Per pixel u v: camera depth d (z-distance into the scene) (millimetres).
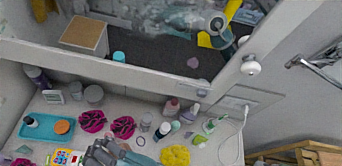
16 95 718
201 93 407
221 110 866
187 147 825
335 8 381
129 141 794
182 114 824
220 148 849
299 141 1087
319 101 688
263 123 942
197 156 813
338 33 430
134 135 811
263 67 572
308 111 765
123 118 792
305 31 439
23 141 724
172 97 830
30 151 694
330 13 391
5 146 705
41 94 830
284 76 594
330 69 535
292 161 1278
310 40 459
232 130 906
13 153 698
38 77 727
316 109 741
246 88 673
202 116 916
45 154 714
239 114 874
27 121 689
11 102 699
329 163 951
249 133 1101
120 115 845
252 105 754
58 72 791
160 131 723
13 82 687
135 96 878
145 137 815
